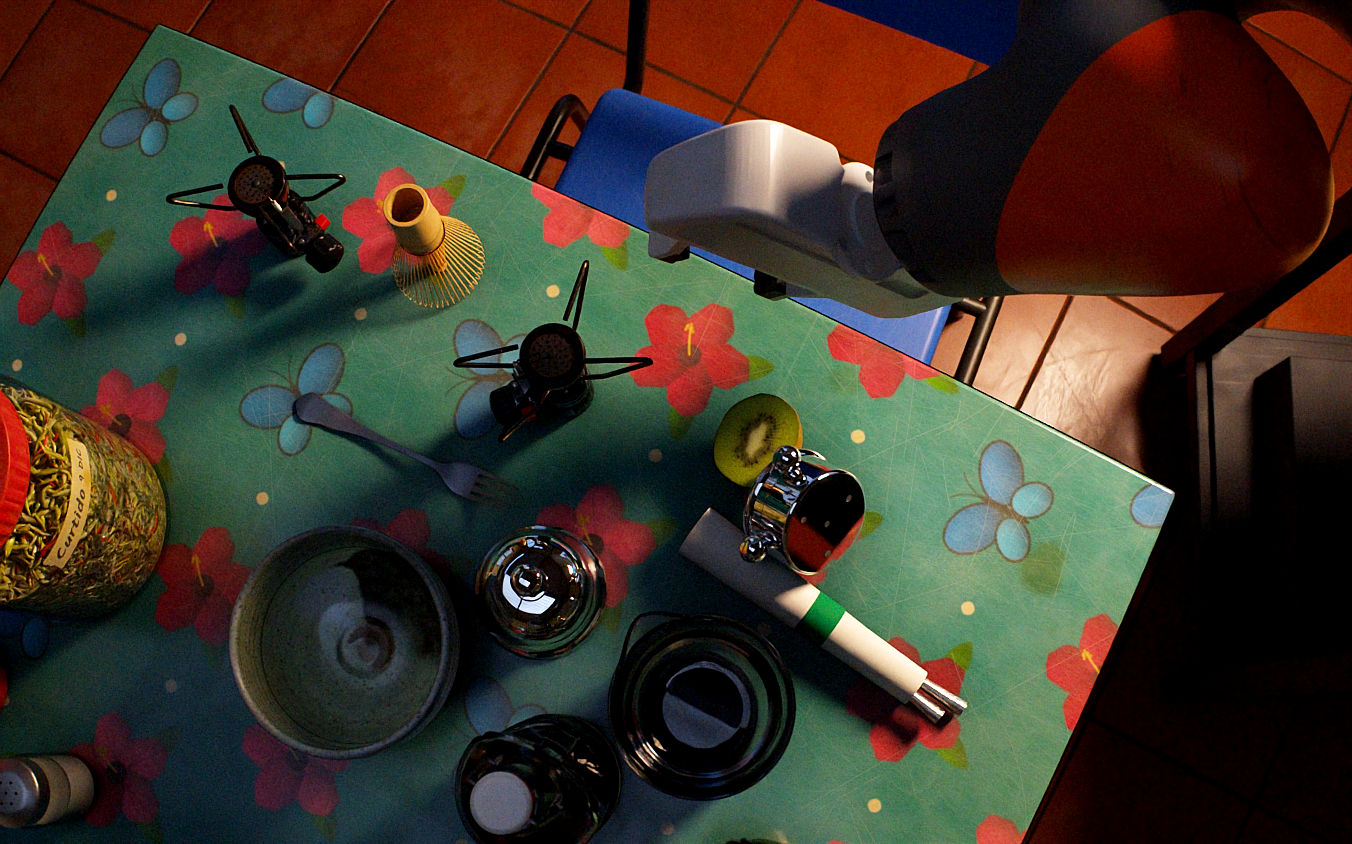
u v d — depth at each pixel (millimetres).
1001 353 1612
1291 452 1362
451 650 718
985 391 1605
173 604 793
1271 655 1428
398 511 807
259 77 840
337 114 838
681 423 821
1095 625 816
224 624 793
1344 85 1686
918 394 829
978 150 537
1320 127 1675
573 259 831
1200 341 1457
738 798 794
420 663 773
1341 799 1560
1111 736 1559
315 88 842
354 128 837
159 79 837
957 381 833
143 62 839
